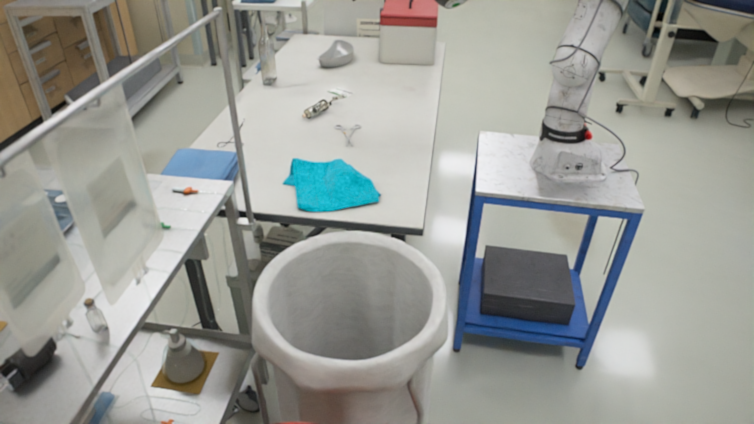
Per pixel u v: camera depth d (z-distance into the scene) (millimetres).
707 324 1944
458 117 3416
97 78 3296
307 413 962
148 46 4131
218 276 2152
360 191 1274
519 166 1551
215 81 3911
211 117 3395
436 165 2905
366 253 1117
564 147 1455
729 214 2541
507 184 1469
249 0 2419
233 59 4313
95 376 741
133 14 3991
